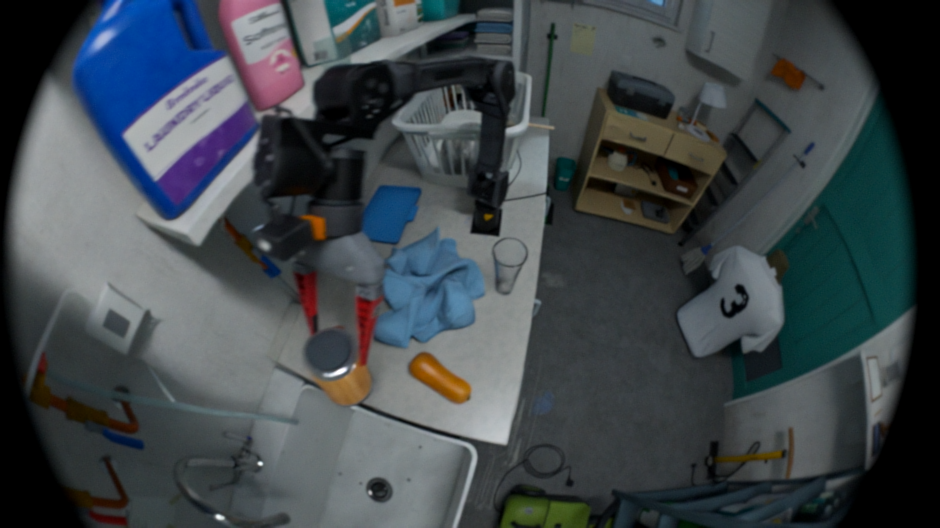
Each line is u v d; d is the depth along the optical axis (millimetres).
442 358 543
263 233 189
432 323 575
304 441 547
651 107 1183
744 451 716
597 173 1623
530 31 1263
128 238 198
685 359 1273
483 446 1158
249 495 377
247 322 489
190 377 329
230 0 138
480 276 611
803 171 598
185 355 322
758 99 854
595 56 1265
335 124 204
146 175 120
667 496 774
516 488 957
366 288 277
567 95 1569
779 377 705
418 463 698
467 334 570
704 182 1315
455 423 469
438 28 531
